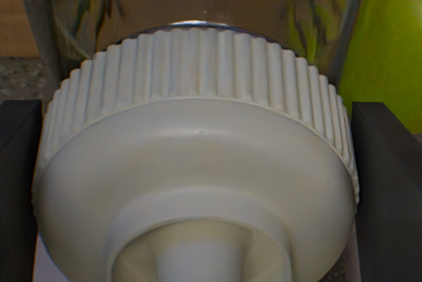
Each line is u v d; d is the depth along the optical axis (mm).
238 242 118
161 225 110
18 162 112
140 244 120
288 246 118
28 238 119
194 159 109
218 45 118
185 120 109
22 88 348
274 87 116
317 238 122
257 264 126
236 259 116
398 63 275
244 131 110
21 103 126
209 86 111
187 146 109
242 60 117
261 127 111
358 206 132
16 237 111
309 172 115
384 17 273
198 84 112
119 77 113
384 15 273
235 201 113
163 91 111
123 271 121
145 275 124
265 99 113
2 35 325
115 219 114
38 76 345
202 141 109
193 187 112
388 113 131
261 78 116
